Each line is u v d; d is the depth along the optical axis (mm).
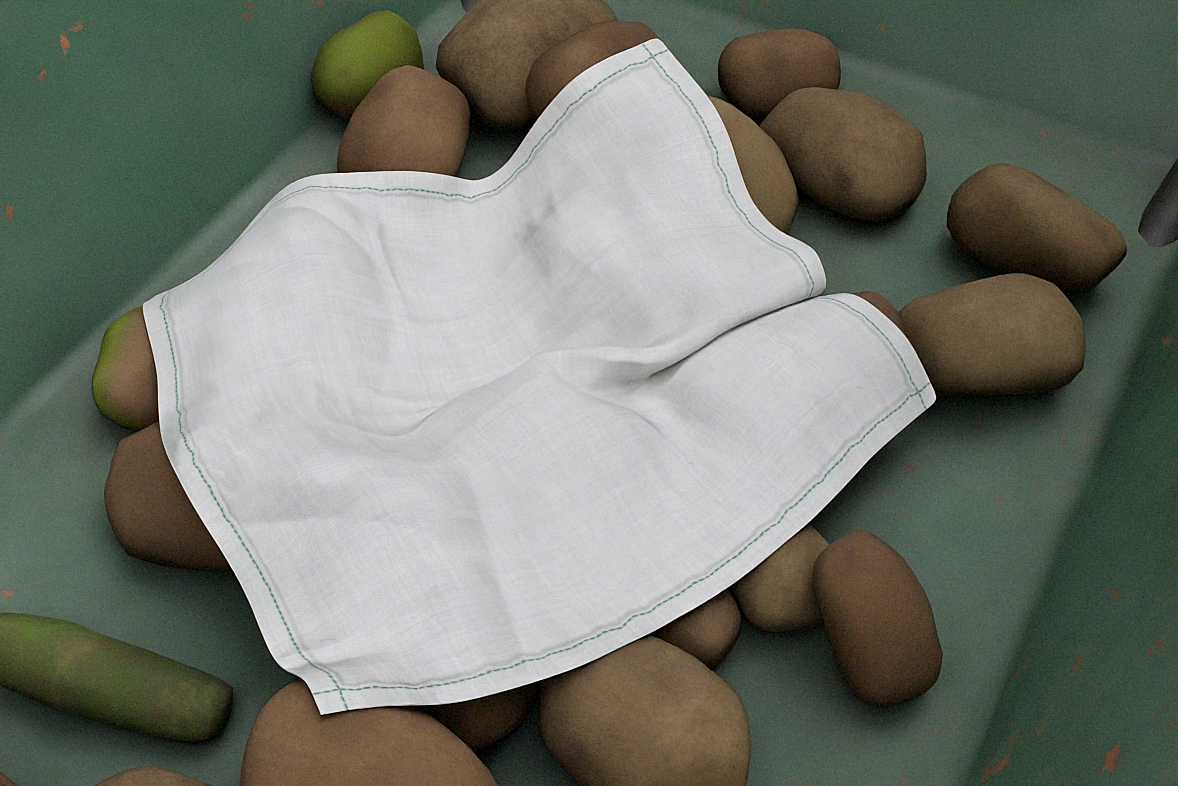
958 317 609
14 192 618
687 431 581
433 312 644
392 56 747
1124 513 545
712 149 653
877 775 524
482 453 551
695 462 573
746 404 574
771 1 811
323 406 574
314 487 514
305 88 751
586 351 592
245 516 519
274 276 608
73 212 644
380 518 504
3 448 620
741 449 569
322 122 761
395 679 467
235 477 526
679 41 816
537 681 517
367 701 452
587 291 624
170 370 600
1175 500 507
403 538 501
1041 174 743
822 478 563
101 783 472
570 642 506
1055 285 636
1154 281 691
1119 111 749
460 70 729
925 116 774
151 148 675
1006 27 758
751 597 543
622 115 670
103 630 561
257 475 524
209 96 699
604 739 489
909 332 621
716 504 560
